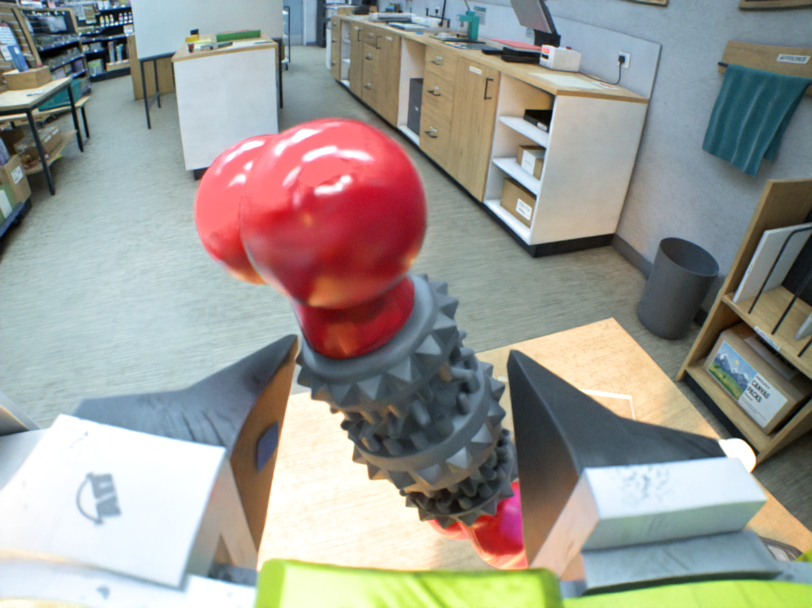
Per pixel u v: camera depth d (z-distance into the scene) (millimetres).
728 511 67
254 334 1869
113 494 61
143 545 55
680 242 1937
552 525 84
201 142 2913
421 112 3221
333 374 111
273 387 107
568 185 2196
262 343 1831
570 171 2146
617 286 2256
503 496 149
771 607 59
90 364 1657
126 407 82
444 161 3038
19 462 323
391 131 3957
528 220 2433
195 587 52
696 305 1803
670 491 69
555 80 2024
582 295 2179
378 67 3869
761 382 1364
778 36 1365
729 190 1721
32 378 1553
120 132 4132
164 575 51
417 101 3433
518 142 2516
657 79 1949
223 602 51
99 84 6741
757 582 63
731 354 1489
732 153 1583
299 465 418
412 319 114
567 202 2261
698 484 70
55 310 1903
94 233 2484
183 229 2521
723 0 1504
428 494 138
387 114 3884
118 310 1935
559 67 2275
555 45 2241
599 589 64
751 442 1360
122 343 1771
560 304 2115
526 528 100
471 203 2887
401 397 111
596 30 2216
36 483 60
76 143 3970
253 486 91
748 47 1445
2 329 1762
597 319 2038
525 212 2440
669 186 2073
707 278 1698
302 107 4555
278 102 4736
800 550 326
